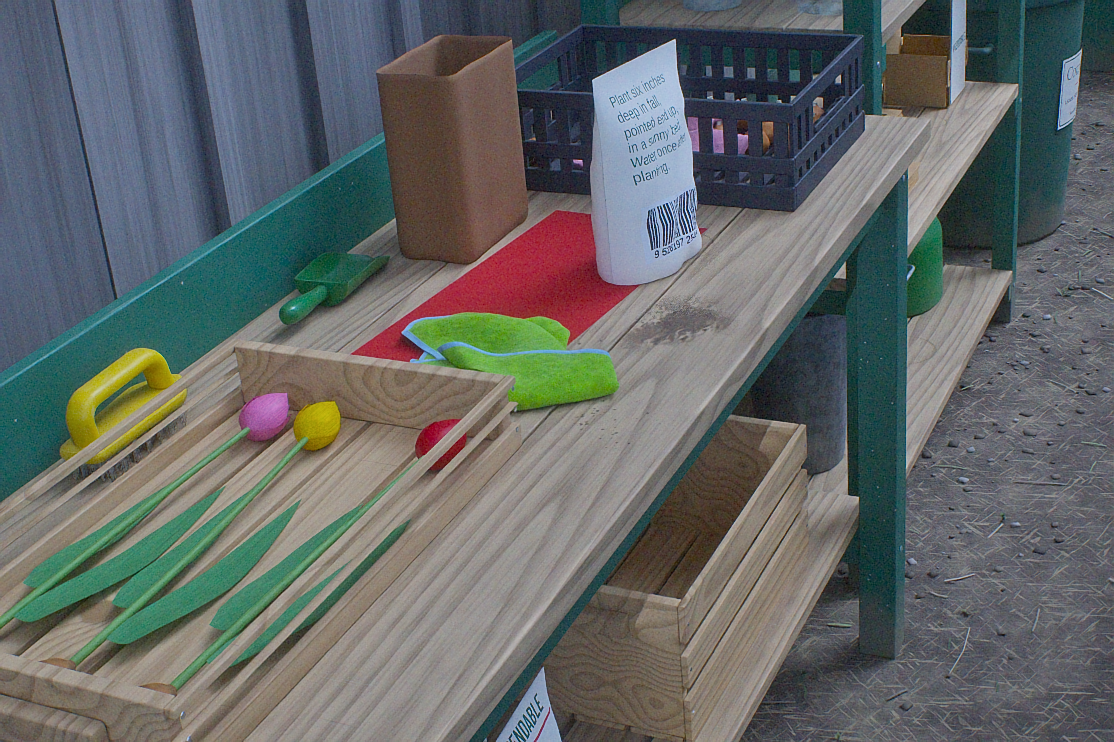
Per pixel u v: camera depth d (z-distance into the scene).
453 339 1.689
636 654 1.990
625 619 1.959
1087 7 4.979
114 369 1.529
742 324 1.700
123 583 1.340
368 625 1.274
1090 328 3.483
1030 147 3.781
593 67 2.325
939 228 3.328
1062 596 2.638
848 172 2.071
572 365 1.583
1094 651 2.504
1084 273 3.733
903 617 2.548
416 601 1.298
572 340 1.698
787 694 2.476
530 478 1.455
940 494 2.944
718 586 2.032
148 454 1.555
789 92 2.217
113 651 1.260
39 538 1.433
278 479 1.473
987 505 2.898
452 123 1.829
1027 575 2.698
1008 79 3.315
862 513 2.441
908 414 2.965
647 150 1.760
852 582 2.706
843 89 2.103
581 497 1.419
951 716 2.398
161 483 1.484
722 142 2.083
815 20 2.416
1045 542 2.779
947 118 3.155
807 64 2.190
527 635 1.251
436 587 1.314
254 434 1.522
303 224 1.883
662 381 1.601
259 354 1.577
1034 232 3.892
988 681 2.462
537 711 1.775
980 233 3.875
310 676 1.221
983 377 3.327
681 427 1.515
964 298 3.381
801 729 2.401
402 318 1.783
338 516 1.407
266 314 1.826
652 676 1.994
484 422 1.497
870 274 2.270
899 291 2.275
